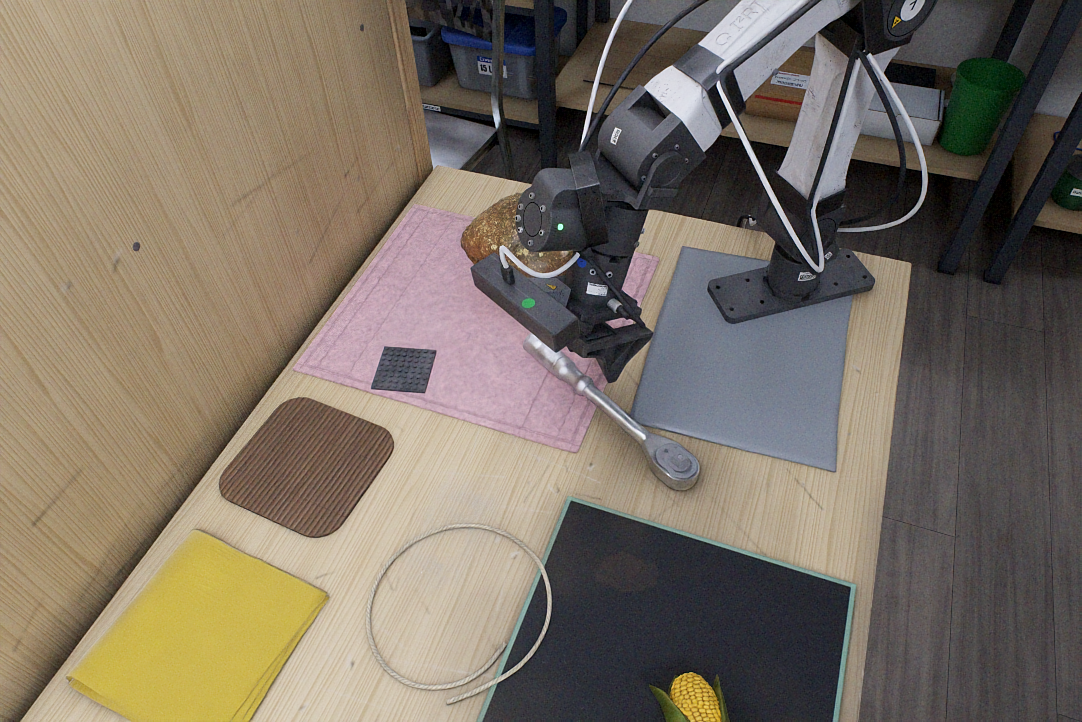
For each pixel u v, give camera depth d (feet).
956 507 5.739
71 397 2.192
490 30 5.737
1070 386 6.404
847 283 3.221
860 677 2.263
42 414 2.115
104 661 2.300
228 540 2.612
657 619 2.379
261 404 2.974
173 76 2.246
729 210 7.956
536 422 2.868
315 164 3.001
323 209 3.129
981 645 5.098
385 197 3.574
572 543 2.549
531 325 2.328
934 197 7.979
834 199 2.765
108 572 2.503
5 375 1.981
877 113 6.856
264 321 2.947
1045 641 5.101
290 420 2.904
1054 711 4.828
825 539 2.543
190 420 2.692
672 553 2.515
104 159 2.097
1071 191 6.699
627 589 2.443
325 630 2.405
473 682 2.291
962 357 6.635
